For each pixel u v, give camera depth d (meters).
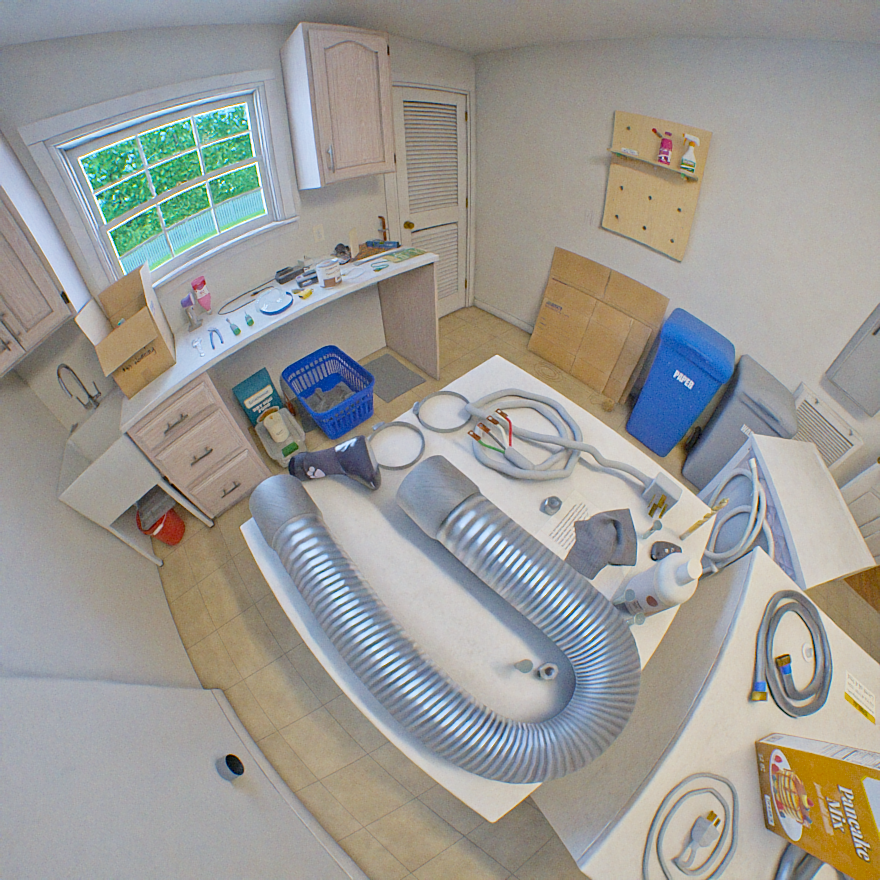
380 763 0.795
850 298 0.486
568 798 0.268
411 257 1.481
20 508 0.433
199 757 0.470
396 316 2.153
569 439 0.632
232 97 0.675
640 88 0.686
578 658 0.317
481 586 0.458
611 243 1.576
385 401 2.113
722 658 0.292
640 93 0.709
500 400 0.707
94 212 0.584
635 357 1.833
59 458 0.772
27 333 0.446
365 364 2.372
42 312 0.471
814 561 0.409
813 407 0.835
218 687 0.937
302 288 1.326
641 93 0.705
